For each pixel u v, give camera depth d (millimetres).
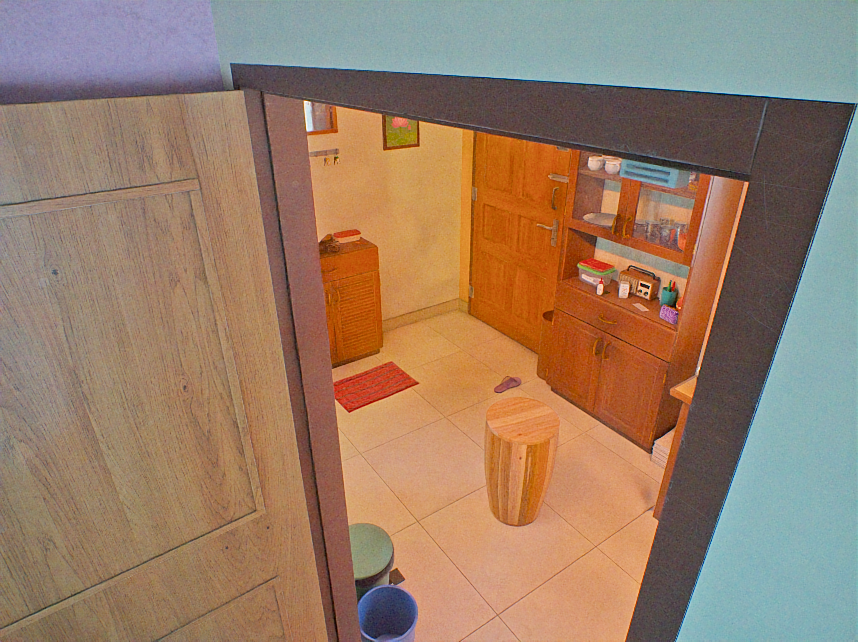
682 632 396
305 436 1287
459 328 4421
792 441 291
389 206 3964
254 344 1071
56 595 1015
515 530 2577
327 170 3585
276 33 723
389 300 4296
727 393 317
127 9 864
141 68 906
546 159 3461
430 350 4106
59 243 810
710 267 2588
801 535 300
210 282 967
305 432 1283
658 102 305
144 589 1129
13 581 956
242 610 1322
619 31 312
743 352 302
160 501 1075
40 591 993
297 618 1456
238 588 1287
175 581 1169
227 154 907
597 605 2224
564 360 3363
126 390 953
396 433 3231
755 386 302
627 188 2654
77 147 778
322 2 595
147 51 902
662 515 384
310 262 1107
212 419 1077
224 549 1218
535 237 3736
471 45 417
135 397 967
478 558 2437
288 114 968
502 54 393
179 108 839
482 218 4160
